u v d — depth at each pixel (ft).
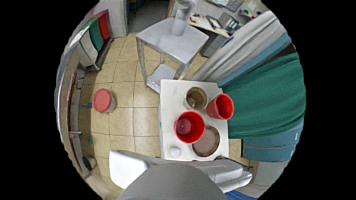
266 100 0.800
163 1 8.285
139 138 3.725
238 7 2.615
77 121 2.598
